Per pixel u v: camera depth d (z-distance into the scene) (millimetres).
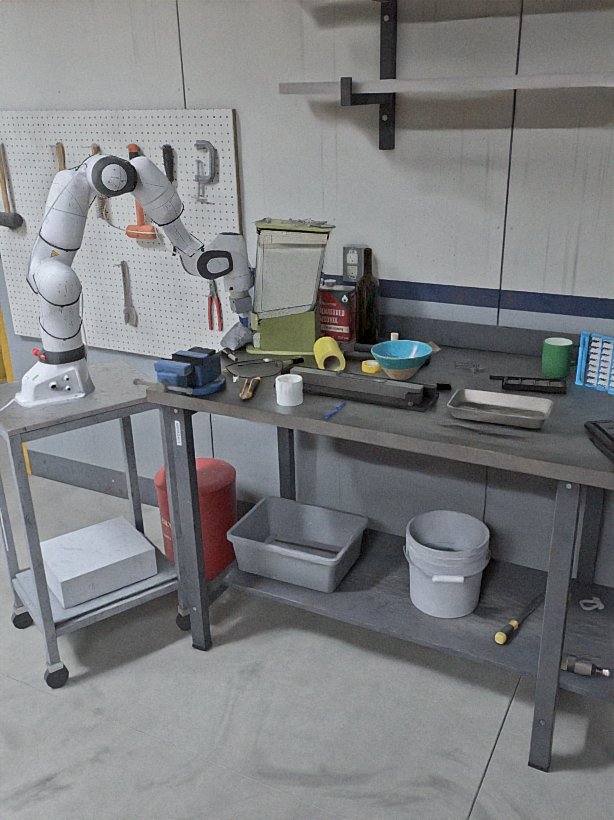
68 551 2499
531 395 2063
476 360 2334
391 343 2263
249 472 3078
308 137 2471
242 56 2480
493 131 2208
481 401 1968
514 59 2120
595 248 2192
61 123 2871
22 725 2248
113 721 2251
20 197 3092
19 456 2090
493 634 2255
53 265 2114
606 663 2135
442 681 2365
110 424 3348
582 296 2253
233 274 2400
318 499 2964
